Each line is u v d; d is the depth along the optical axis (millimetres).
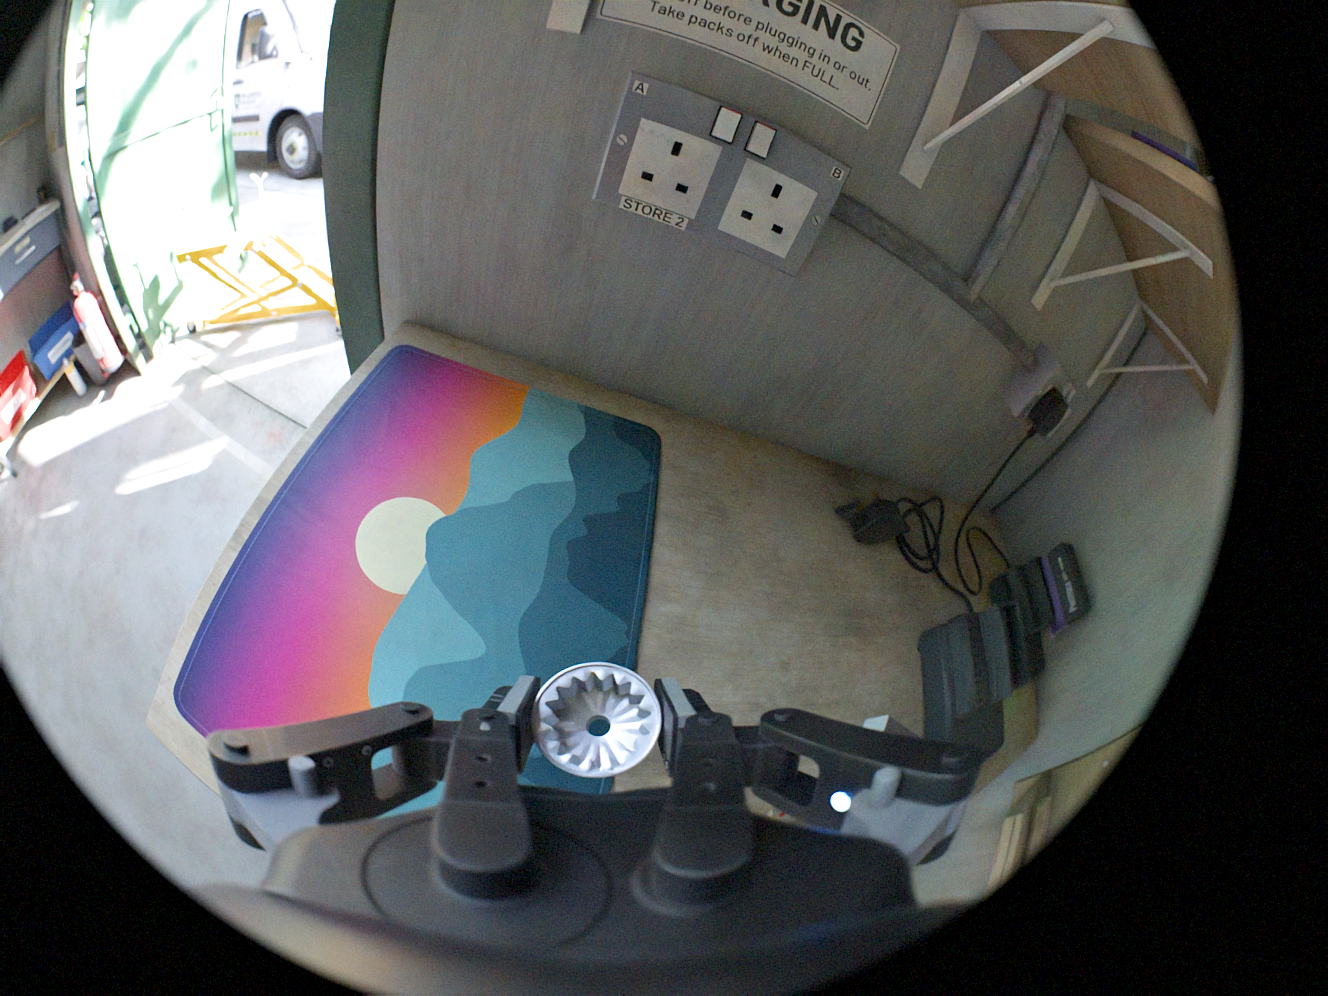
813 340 293
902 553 289
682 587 235
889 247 208
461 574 205
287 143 2460
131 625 349
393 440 259
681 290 293
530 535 237
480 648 175
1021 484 333
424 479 244
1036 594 180
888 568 275
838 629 222
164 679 69
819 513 312
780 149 177
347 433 249
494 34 187
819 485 339
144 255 815
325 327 1508
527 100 218
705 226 219
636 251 280
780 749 51
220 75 813
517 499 254
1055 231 142
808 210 195
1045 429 202
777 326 293
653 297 302
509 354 371
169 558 585
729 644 207
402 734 51
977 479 349
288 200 2396
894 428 330
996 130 128
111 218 542
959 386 276
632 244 277
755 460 344
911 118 158
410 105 227
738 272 272
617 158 203
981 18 69
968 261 203
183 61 548
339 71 205
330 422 251
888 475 377
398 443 258
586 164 243
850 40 140
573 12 168
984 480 347
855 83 159
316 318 1532
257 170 2866
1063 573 150
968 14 77
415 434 268
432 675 155
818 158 173
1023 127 111
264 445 1018
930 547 275
